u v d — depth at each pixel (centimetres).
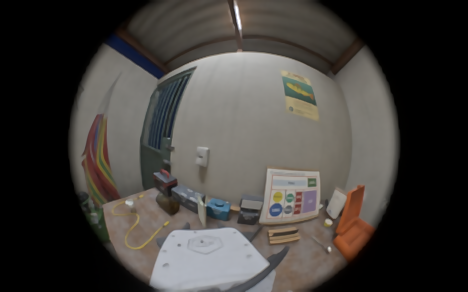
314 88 38.9
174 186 38.7
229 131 50.0
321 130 38.3
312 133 40.1
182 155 55.7
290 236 14.1
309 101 40.5
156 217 15.7
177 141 57.2
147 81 59.1
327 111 36.5
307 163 40.1
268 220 27.2
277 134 44.9
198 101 55.5
